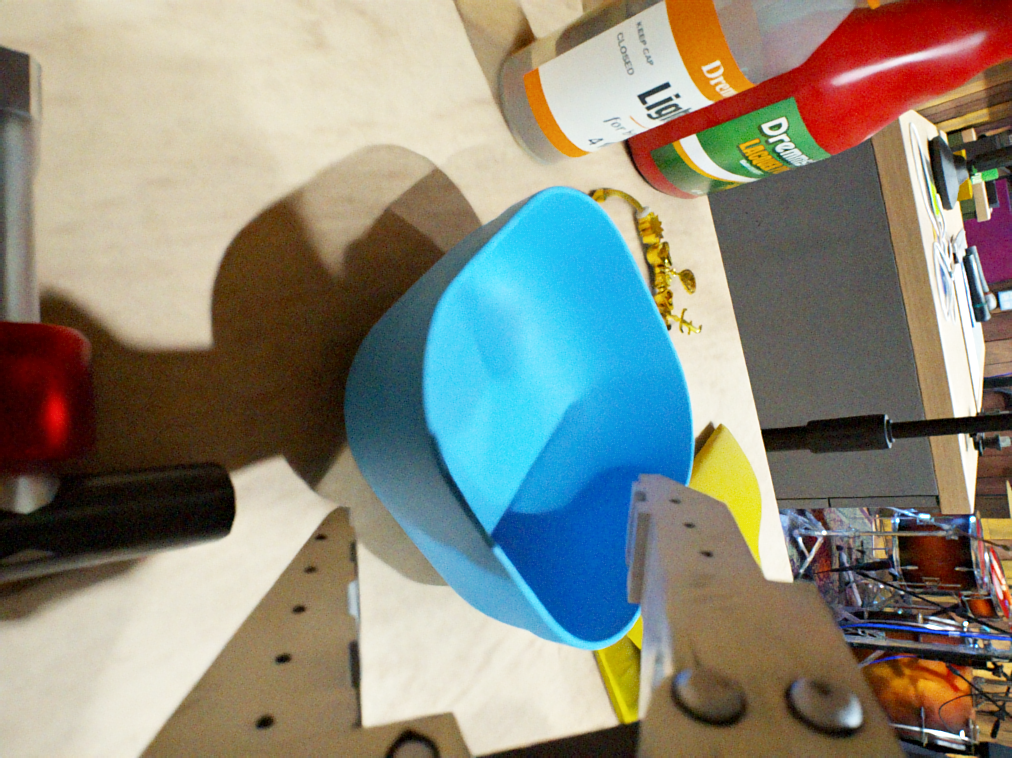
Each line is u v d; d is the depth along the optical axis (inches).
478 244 5.49
